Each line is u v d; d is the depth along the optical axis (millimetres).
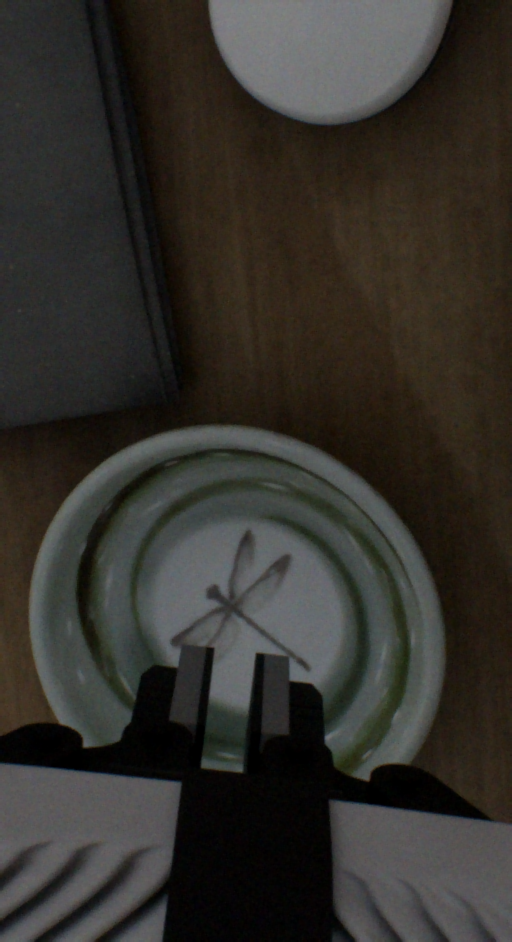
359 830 109
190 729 261
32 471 358
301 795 111
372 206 323
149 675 287
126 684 352
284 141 324
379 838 109
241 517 338
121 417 349
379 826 110
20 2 317
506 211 316
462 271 321
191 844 103
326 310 331
